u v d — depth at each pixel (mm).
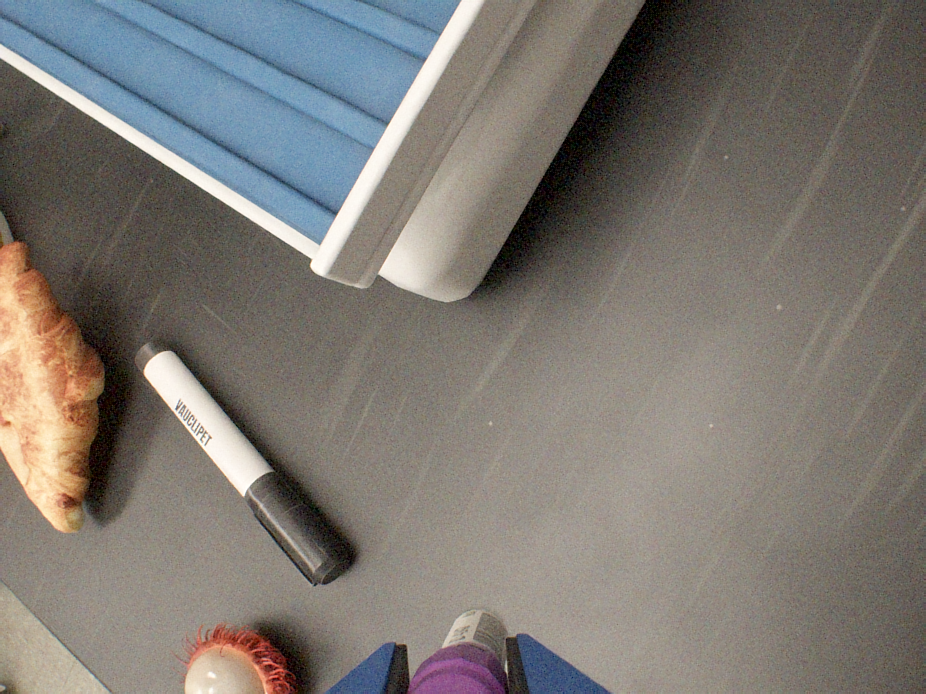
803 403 303
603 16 300
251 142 262
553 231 345
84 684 1569
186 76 276
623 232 334
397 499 357
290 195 247
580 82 313
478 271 326
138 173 431
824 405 300
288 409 381
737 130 322
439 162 247
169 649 393
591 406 332
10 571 438
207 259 407
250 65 258
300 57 259
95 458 422
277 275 391
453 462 350
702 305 320
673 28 335
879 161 301
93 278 435
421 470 355
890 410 291
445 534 348
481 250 319
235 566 384
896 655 281
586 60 308
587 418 332
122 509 412
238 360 394
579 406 333
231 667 341
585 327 336
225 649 350
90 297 434
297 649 368
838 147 307
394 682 141
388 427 362
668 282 326
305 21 260
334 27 256
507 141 298
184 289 411
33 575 431
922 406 287
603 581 323
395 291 368
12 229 463
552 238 345
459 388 352
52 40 304
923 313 290
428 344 360
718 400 314
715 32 328
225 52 263
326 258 231
